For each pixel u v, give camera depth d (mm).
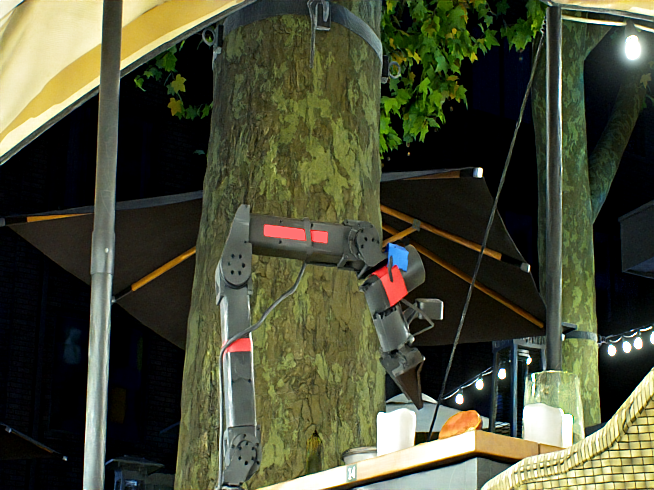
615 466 1599
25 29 3337
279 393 3680
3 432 10757
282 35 4067
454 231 5742
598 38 11867
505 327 6599
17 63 3396
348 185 3946
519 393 7270
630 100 12972
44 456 10925
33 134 3518
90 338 3132
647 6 4410
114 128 3219
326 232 2473
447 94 10401
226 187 3972
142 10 3573
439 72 10449
